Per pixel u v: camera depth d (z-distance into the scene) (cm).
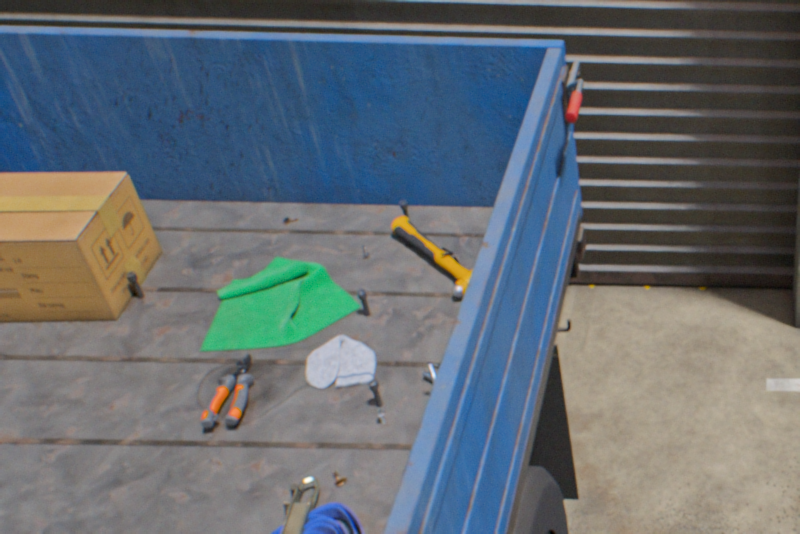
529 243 167.6
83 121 204.9
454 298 194.9
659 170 295.7
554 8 262.6
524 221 161.2
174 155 210.1
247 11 263.8
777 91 278.3
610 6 262.2
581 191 300.1
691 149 291.3
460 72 198.7
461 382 127.8
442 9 263.9
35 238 174.9
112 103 202.3
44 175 189.5
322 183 214.7
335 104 202.9
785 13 263.9
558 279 191.8
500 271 146.7
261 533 151.9
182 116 204.3
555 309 191.9
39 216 179.7
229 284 195.9
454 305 193.3
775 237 311.4
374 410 171.8
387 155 210.5
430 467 115.4
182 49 195.1
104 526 152.0
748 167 293.6
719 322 309.5
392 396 174.5
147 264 197.4
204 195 216.4
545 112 179.8
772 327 308.5
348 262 202.3
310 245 206.1
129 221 191.4
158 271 198.3
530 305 166.5
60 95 201.1
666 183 297.6
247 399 172.8
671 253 313.4
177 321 187.3
